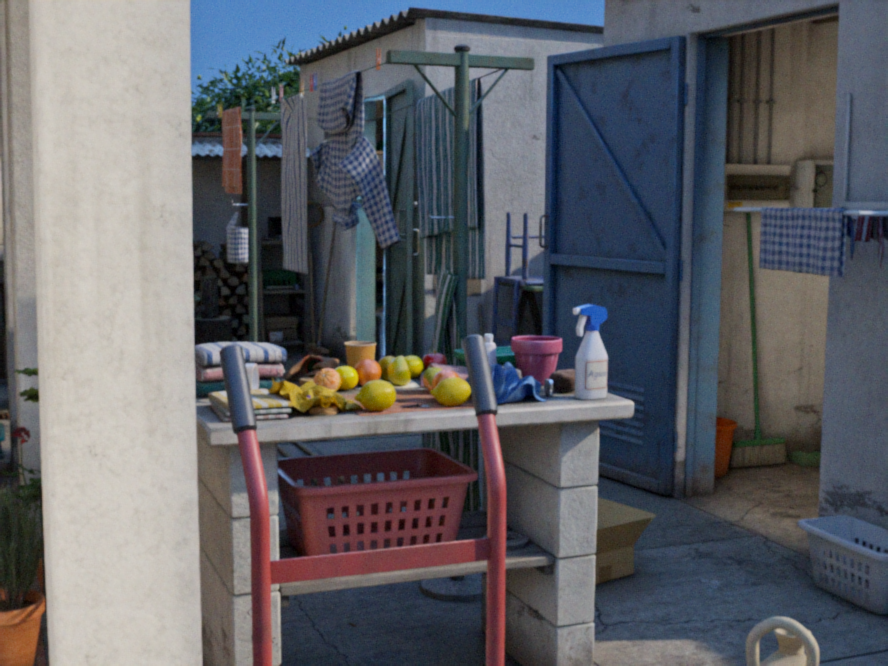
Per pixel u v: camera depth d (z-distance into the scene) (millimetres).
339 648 3475
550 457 3127
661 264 5140
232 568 2800
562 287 5822
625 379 5450
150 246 1965
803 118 5903
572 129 5683
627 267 5336
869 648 3482
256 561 1462
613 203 5453
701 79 5013
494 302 7525
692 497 5224
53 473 1952
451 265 4533
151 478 2009
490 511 1576
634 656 3426
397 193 7707
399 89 7329
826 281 6065
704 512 4981
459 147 3810
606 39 5636
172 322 1993
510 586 3399
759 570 4212
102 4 1893
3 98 5373
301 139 4938
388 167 7972
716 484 5459
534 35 7603
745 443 5772
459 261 3853
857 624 3679
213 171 9860
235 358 1524
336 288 9373
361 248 9010
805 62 5869
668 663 3374
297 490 2933
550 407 2977
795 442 6110
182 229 1981
